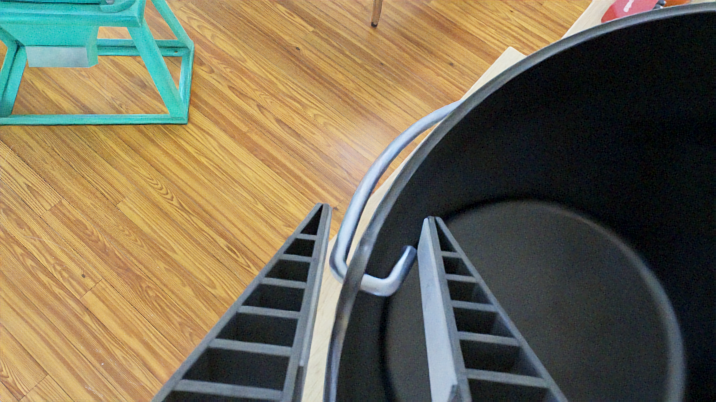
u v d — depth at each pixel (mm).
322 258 130
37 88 1718
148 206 1556
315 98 1803
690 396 371
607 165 326
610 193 360
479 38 2011
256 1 1996
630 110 261
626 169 325
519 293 388
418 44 1968
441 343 111
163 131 1684
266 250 1524
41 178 1568
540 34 2050
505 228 397
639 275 396
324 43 1927
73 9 1327
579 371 380
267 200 1601
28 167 1581
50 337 1359
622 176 334
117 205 1549
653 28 195
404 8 2051
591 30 188
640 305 392
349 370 200
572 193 378
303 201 1611
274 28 1939
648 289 394
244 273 1485
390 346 375
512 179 353
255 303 117
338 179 1659
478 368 112
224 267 1488
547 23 2083
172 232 1524
